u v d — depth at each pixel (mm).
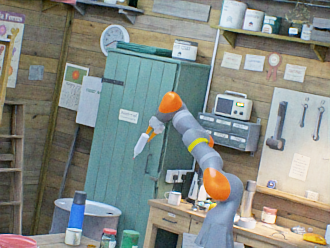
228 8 6221
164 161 6293
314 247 5540
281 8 6202
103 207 6465
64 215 6119
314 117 5999
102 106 6601
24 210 7391
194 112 6467
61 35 7324
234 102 6275
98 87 6982
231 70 6425
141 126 6382
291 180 6086
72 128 7307
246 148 6165
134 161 6410
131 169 6423
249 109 6259
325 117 5952
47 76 7290
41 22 7115
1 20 6774
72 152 7244
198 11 6590
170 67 6249
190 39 6645
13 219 7009
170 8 6741
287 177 6104
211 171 5270
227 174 5257
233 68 6407
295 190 6066
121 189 6471
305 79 6075
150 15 6874
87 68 7225
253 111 6307
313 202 5883
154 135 5907
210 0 6551
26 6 6953
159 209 6135
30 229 7492
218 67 6491
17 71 7015
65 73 7364
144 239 6334
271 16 6064
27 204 7405
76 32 7314
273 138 6117
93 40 7202
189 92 6367
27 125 7222
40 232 7479
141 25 6920
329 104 5938
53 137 7427
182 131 5654
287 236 5741
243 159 6344
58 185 7375
